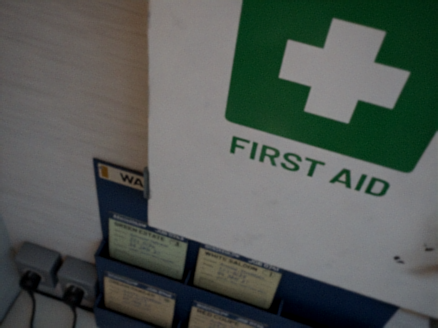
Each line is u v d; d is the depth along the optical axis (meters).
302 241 0.584
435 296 0.584
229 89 0.455
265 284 0.945
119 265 1.003
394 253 0.551
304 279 0.912
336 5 0.368
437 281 0.563
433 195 0.473
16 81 0.769
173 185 0.581
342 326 0.991
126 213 0.931
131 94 0.716
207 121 0.492
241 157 0.514
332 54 0.398
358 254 0.571
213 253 0.931
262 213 0.569
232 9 0.397
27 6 0.658
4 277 1.193
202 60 0.441
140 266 1.022
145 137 0.773
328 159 0.480
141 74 0.683
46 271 1.110
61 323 1.244
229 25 0.408
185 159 0.542
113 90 0.721
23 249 1.133
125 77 0.696
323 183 0.506
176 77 0.464
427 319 0.898
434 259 0.538
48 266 1.113
